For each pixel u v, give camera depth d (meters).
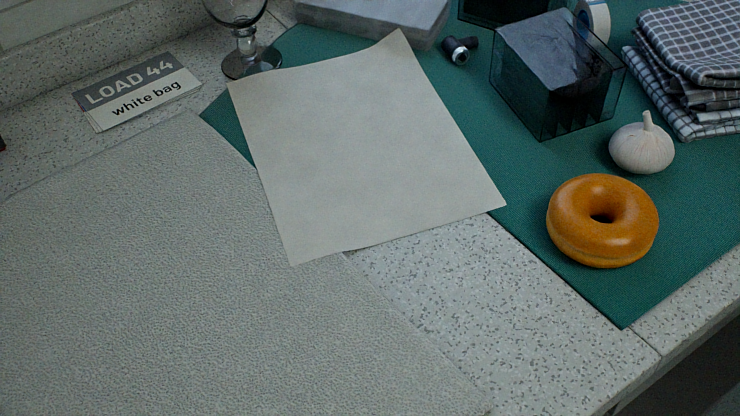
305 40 0.884
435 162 0.743
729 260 0.652
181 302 0.641
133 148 0.768
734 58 0.723
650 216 0.634
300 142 0.770
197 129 0.781
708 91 0.714
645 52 0.786
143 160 0.757
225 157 0.752
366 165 0.746
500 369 0.591
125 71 0.855
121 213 0.712
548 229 0.659
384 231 0.688
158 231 0.695
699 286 0.636
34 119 0.811
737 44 0.742
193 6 0.884
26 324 0.632
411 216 0.699
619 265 0.633
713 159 0.729
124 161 0.756
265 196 0.717
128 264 0.671
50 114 0.816
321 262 0.661
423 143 0.761
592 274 0.645
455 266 0.659
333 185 0.729
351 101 0.810
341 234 0.685
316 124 0.787
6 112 0.820
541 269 0.653
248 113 0.800
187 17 0.888
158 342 0.616
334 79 0.834
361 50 0.865
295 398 0.577
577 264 0.653
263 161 0.750
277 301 0.637
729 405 1.514
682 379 1.290
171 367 0.600
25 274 0.668
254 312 0.631
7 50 0.795
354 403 0.573
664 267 0.646
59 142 0.786
